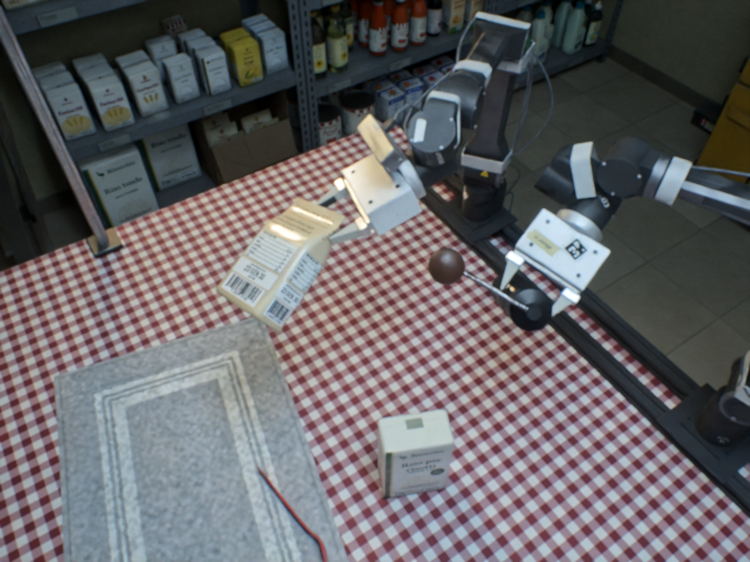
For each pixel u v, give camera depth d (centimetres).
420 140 73.2
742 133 238.9
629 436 103.3
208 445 101.5
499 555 90.9
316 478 98.0
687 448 98.1
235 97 227.9
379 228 78.7
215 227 135.3
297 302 79.0
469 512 94.9
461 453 101.2
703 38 300.2
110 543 91.4
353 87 286.2
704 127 303.9
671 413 102.1
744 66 228.7
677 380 106.9
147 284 124.6
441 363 112.6
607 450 101.7
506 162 120.0
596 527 93.5
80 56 233.0
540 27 309.3
